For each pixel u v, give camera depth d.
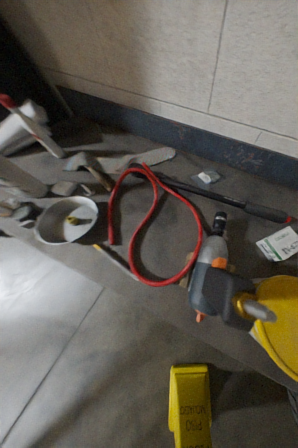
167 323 0.953
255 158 0.386
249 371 0.861
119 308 0.978
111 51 0.344
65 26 0.340
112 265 0.278
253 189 0.406
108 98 0.462
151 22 0.274
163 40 0.289
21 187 0.302
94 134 0.489
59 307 0.959
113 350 0.869
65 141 0.460
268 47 0.242
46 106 0.570
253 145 0.362
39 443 0.686
